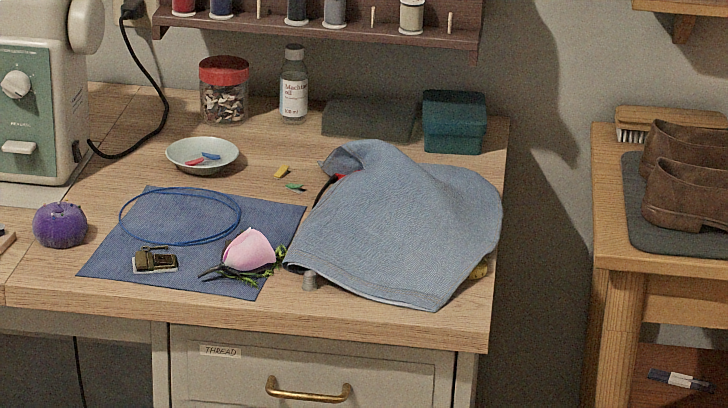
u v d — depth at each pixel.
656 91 2.167
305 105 2.144
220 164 1.970
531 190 2.264
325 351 1.735
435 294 1.716
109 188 1.945
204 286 1.726
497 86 2.194
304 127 2.144
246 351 1.746
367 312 1.691
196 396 1.784
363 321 1.677
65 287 1.714
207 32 2.212
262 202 1.923
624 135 2.114
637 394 2.115
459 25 2.001
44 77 1.859
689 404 2.098
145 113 2.166
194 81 2.251
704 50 2.130
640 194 1.958
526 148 2.233
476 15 1.992
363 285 1.730
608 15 2.124
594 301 2.243
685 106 2.172
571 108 2.196
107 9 2.215
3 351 2.521
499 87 2.195
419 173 1.865
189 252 1.798
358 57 2.201
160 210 1.892
